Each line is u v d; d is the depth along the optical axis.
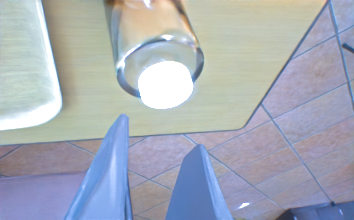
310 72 1.718
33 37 0.316
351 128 2.366
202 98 0.463
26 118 0.399
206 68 0.415
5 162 1.761
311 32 1.478
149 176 2.269
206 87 0.445
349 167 3.017
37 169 1.885
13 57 0.332
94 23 0.326
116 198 0.098
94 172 0.120
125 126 0.120
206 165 0.133
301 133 2.255
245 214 3.474
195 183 0.133
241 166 2.473
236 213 3.377
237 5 0.347
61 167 1.925
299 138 2.310
